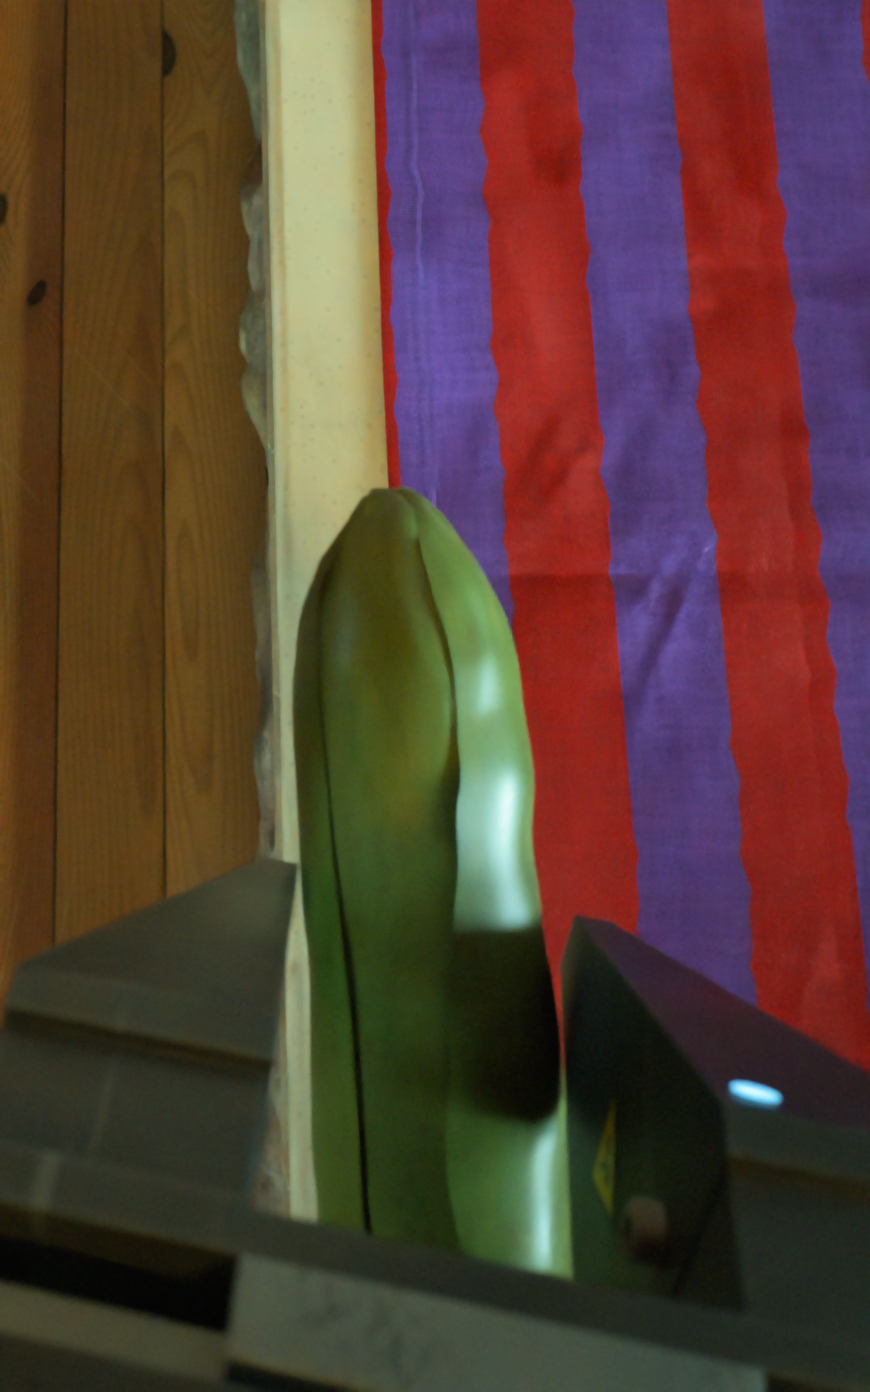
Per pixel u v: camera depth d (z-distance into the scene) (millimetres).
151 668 1281
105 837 1250
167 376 1340
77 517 1314
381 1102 214
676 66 418
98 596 1297
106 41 1419
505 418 398
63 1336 128
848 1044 358
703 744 376
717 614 383
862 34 418
